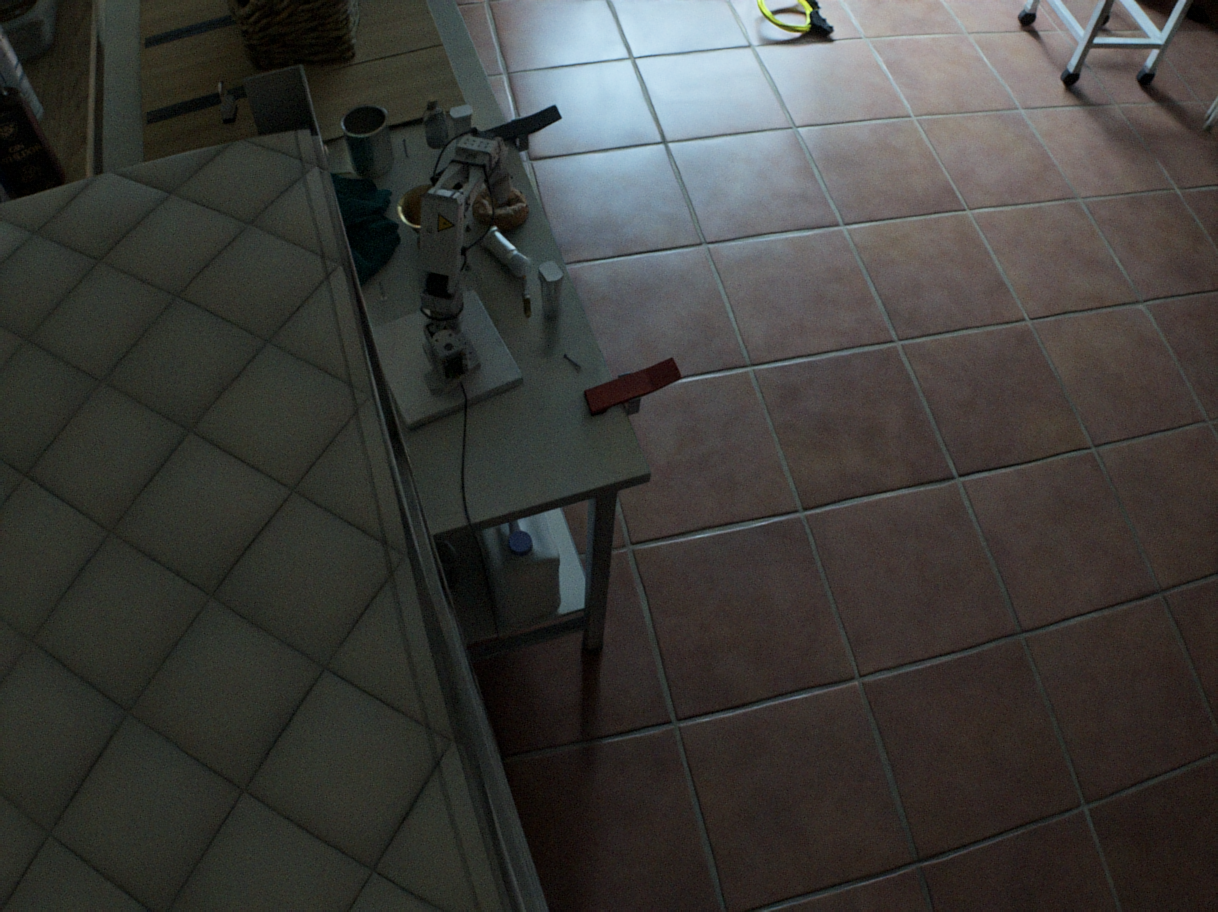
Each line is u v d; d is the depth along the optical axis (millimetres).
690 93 2992
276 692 335
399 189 1593
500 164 1364
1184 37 3350
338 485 380
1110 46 2968
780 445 2366
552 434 1367
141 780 313
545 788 1950
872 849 1897
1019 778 1970
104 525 359
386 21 1805
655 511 2269
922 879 1867
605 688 2059
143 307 412
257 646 342
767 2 3261
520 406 1388
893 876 1869
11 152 847
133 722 322
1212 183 2924
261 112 524
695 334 2522
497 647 1910
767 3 3258
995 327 2572
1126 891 1840
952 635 2132
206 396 391
